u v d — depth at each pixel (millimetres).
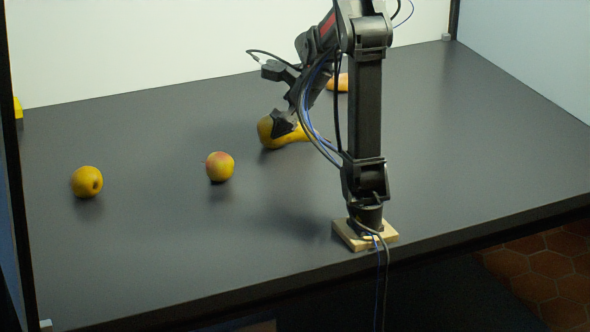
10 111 1354
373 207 1776
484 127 2248
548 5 2348
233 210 1883
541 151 2151
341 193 1959
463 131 2226
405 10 2637
